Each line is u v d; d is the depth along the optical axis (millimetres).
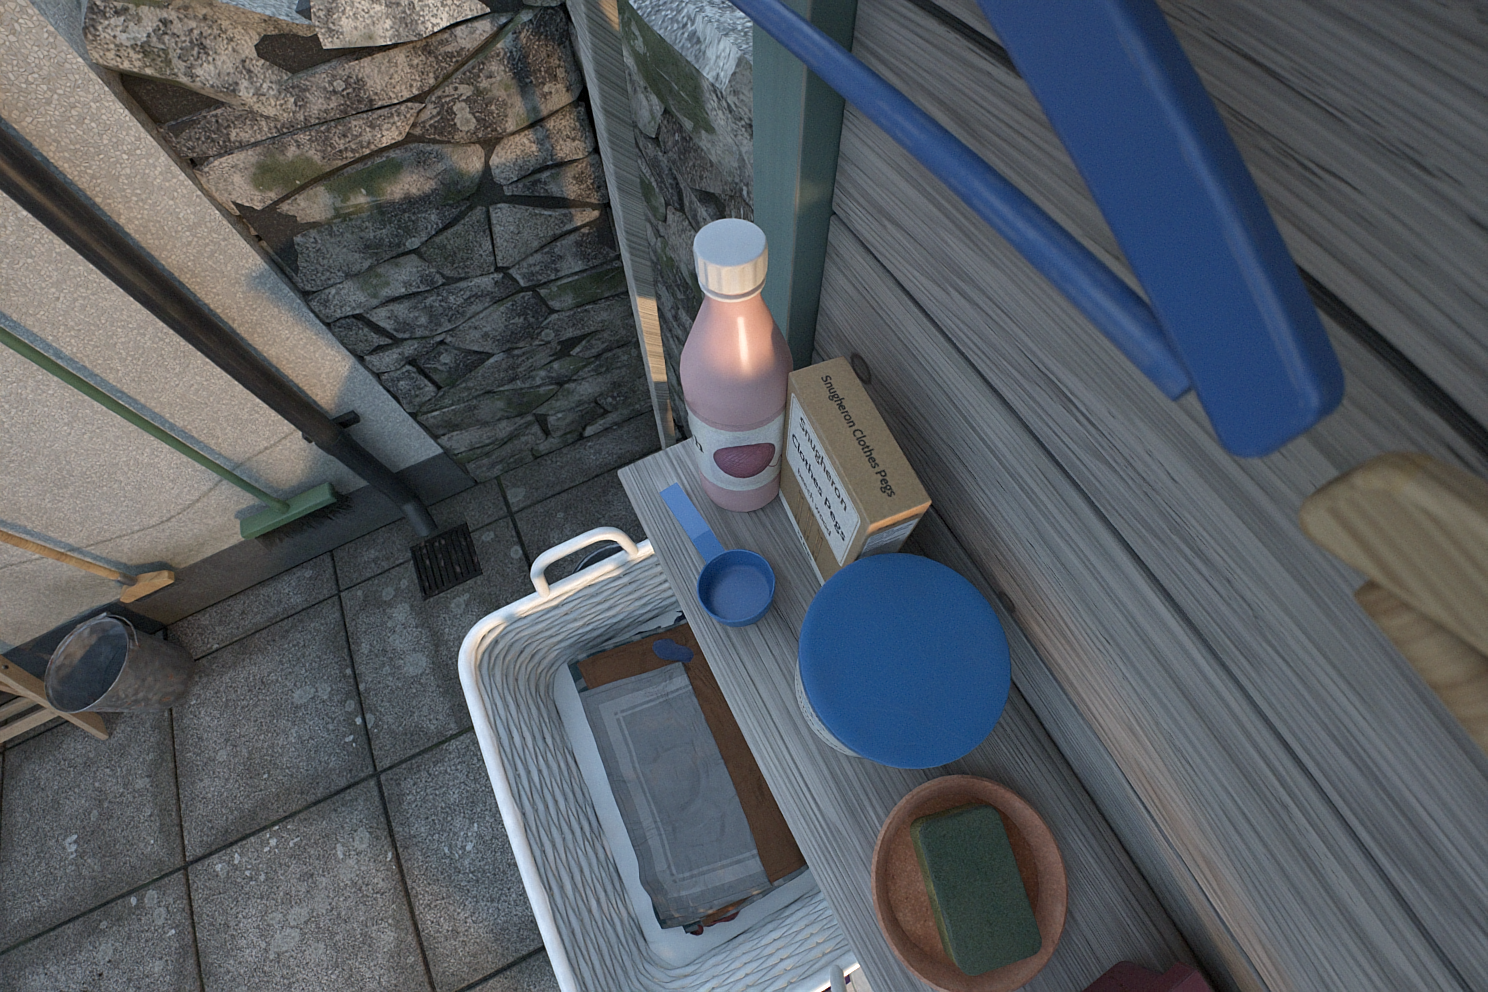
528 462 1889
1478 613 72
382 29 791
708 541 393
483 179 1091
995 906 281
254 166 862
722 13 511
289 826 1373
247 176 869
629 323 1593
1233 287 88
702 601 371
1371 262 116
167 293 871
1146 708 257
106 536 1255
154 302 861
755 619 367
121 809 1371
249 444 1279
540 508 1802
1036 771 342
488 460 1778
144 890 1285
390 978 1228
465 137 997
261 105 791
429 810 1402
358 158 947
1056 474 249
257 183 885
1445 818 144
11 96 633
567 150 1115
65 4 648
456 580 1687
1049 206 192
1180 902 291
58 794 1380
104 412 1031
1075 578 268
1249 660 193
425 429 1558
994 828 298
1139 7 84
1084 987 289
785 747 350
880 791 338
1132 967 278
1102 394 207
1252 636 188
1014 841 320
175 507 1303
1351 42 102
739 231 242
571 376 1681
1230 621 194
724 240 239
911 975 294
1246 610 186
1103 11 86
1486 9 83
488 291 1289
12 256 761
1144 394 190
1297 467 152
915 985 292
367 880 1323
